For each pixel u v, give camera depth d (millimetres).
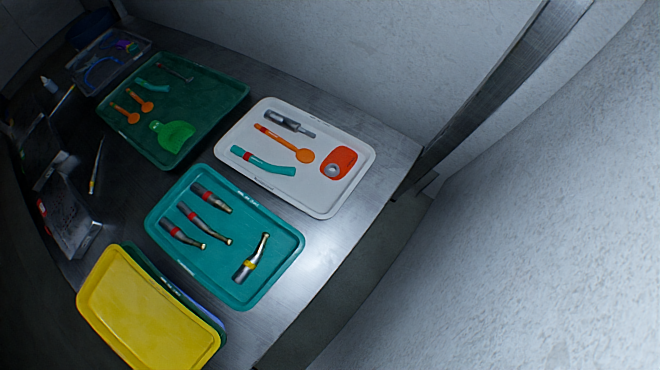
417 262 393
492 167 350
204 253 386
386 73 433
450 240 332
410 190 720
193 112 481
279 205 425
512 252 181
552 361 73
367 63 437
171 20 646
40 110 448
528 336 102
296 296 374
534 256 150
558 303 99
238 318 356
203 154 452
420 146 476
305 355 553
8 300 472
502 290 160
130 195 417
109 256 319
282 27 464
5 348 370
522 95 292
